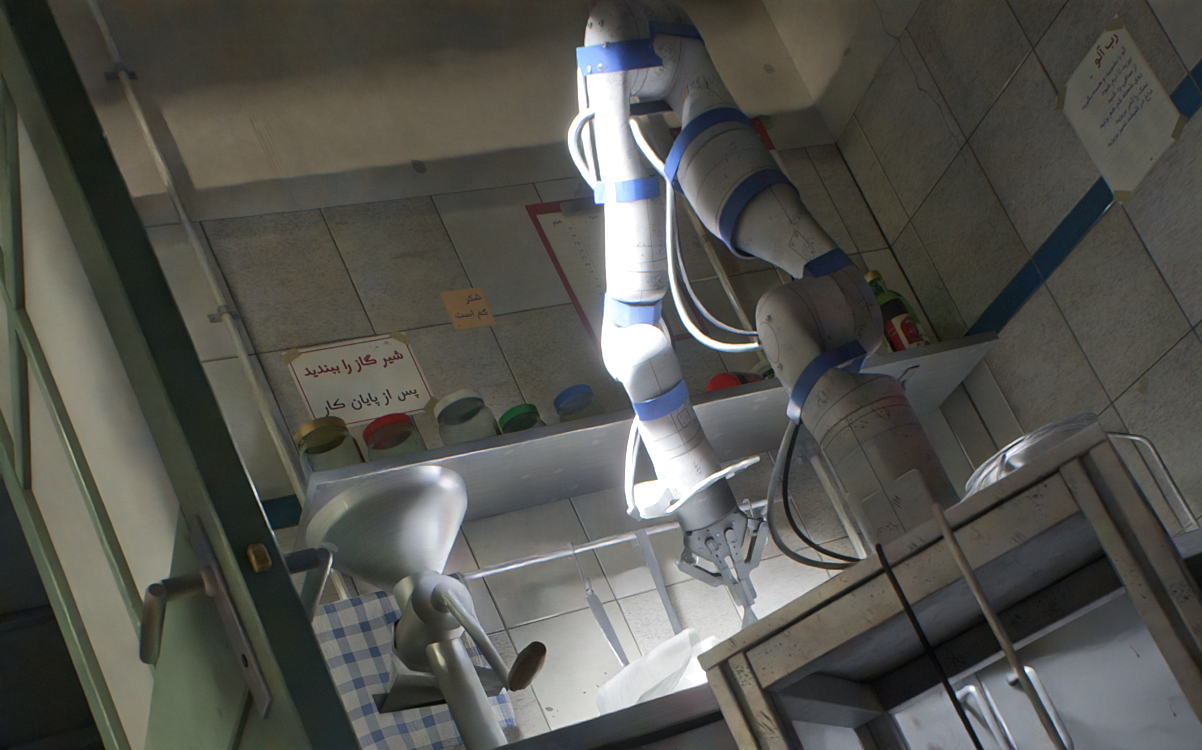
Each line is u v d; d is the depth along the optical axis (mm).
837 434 1362
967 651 1515
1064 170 2452
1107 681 1764
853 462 1354
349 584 2210
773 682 1208
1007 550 1129
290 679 1126
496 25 2726
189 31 2488
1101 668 1769
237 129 2448
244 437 2243
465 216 2542
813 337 1371
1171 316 2349
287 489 2234
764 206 1446
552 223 2591
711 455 1741
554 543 2357
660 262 1646
